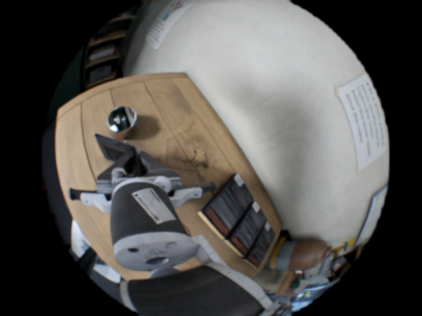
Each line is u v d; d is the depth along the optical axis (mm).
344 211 244
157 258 52
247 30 213
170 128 317
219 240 281
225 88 400
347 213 229
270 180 465
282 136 360
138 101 275
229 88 391
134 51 609
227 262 261
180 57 425
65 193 75
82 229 81
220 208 297
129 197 57
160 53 472
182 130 340
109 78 793
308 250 293
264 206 451
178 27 309
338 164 246
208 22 243
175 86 385
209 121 424
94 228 109
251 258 287
